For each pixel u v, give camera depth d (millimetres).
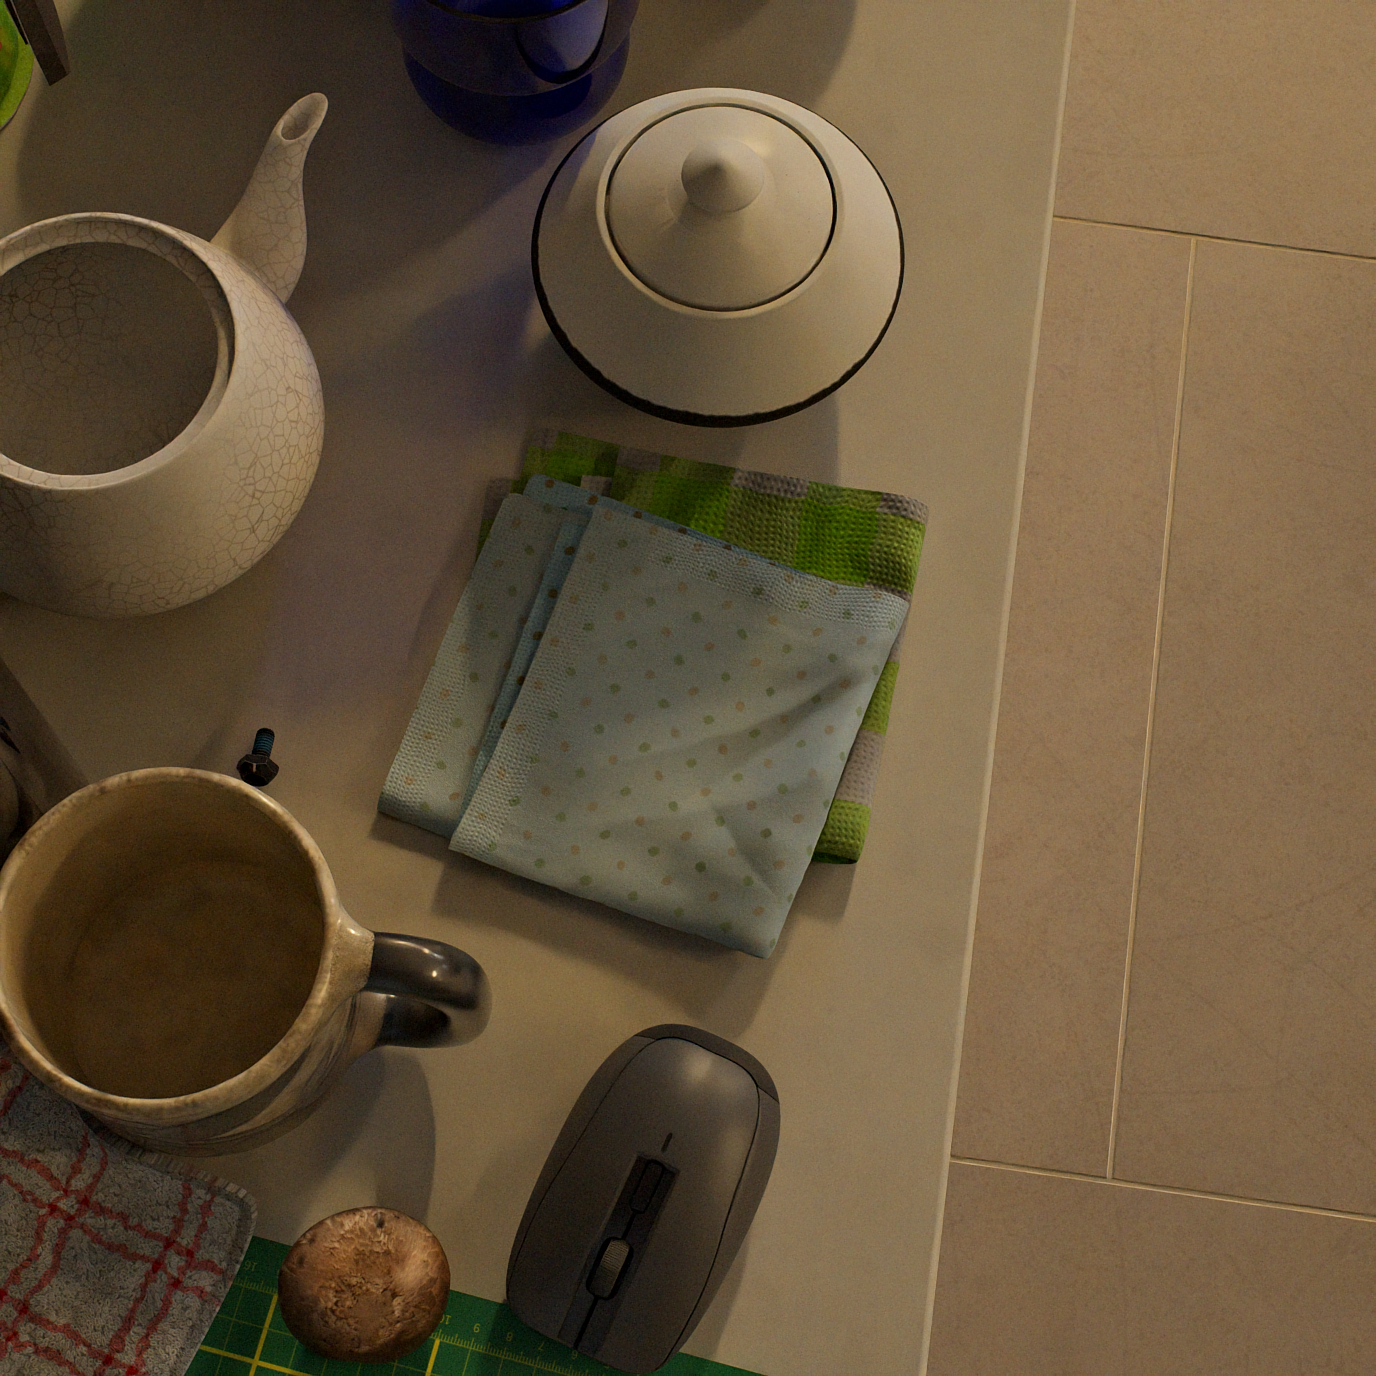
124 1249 797
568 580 865
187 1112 718
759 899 825
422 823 844
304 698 859
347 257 909
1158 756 1652
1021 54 938
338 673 862
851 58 936
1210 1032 1599
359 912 838
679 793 841
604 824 838
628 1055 801
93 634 865
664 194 831
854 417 894
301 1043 725
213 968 823
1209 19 1817
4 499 797
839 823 839
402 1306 769
